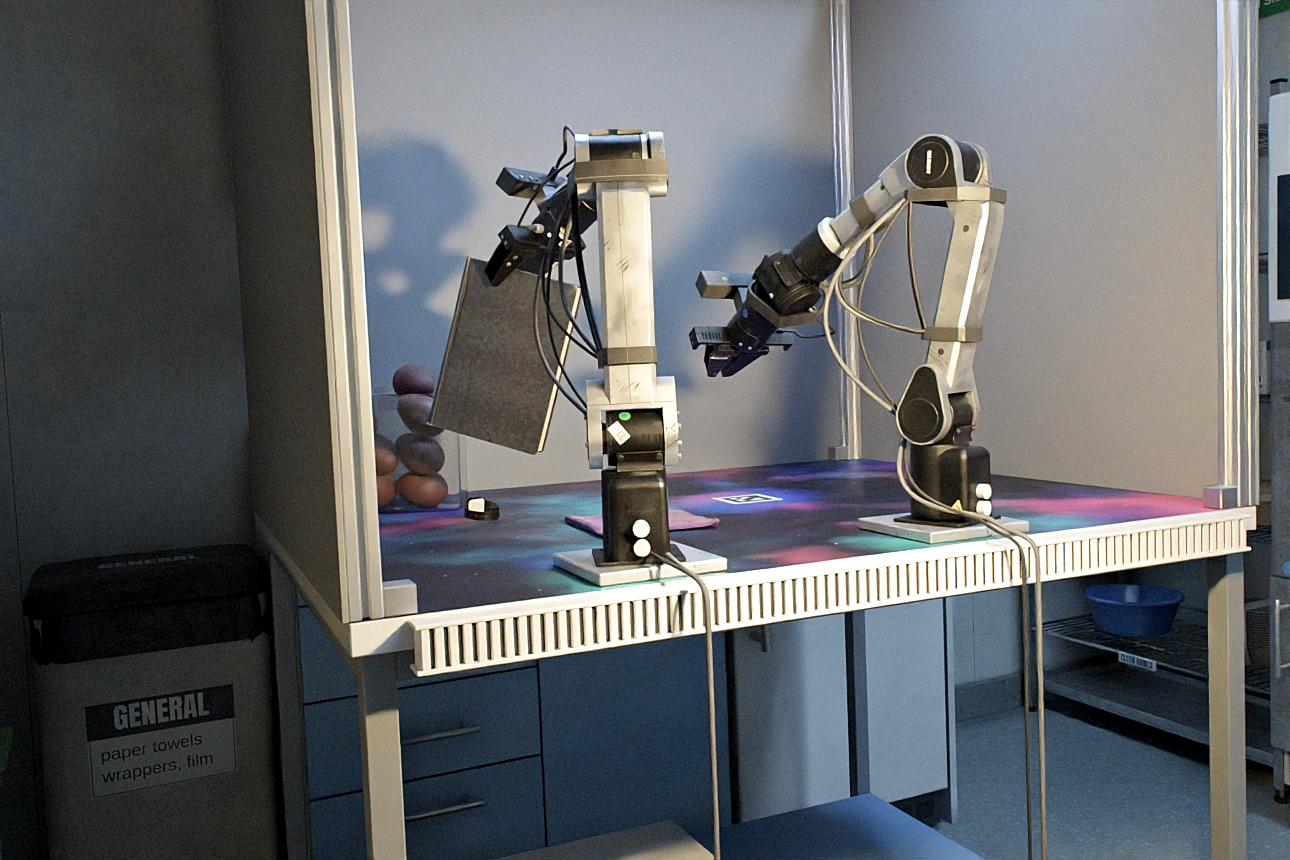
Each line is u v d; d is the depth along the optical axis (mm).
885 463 2095
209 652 2038
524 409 1514
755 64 2098
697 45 2048
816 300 1436
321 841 1958
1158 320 1536
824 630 2399
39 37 2231
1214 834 1460
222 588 2035
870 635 2452
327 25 946
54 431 2270
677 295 2053
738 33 2080
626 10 1989
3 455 2233
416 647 980
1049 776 2859
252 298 1558
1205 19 1442
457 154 1878
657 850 1593
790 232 2144
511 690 2098
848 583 1142
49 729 1940
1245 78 1383
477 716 2071
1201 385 1480
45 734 1944
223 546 2284
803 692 2382
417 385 1683
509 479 1939
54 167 2251
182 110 2347
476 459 1914
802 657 2377
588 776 2173
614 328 1122
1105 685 3329
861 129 2131
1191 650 3358
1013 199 1774
